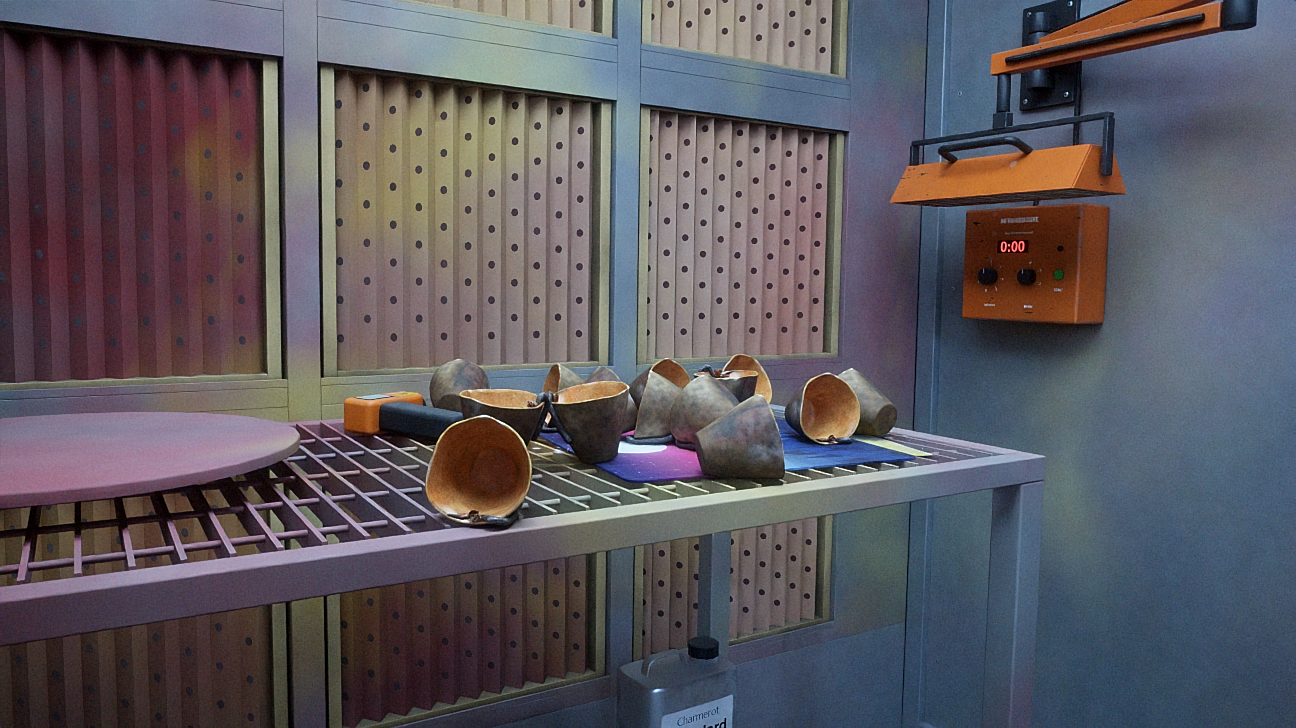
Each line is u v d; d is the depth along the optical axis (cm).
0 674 123.8
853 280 197.5
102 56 125.5
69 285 125.9
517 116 157.1
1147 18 141.8
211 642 138.9
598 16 163.9
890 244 202.6
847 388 108.3
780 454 85.3
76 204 124.4
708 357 180.2
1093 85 173.1
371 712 151.6
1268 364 148.8
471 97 152.5
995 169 162.3
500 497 76.1
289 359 138.2
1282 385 147.1
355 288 145.8
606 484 85.7
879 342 203.0
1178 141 160.0
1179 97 159.6
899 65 200.1
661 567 180.1
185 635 136.2
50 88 121.8
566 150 161.6
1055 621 183.1
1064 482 180.7
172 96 130.1
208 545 65.7
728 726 136.9
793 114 185.6
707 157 178.2
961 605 202.8
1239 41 151.0
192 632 135.6
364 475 89.5
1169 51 160.8
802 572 201.0
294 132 136.2
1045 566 184.7
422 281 150.3
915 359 212.1
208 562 60.7
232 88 134.7
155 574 58.1
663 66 168.8
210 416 97.1
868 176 197.6
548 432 111.8
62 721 127.5
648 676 133.0
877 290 201.5
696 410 99.3
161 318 130.9
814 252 195.4
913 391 209.8
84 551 128.4
